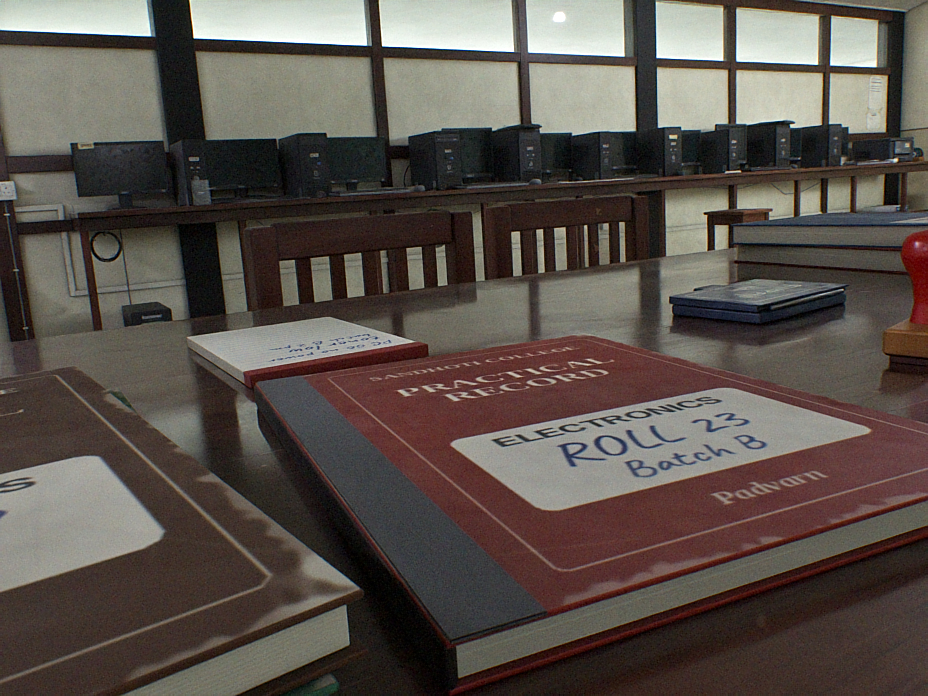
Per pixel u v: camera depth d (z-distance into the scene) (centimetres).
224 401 42.9
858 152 706.9
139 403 43.6
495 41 774.3
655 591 18.7
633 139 563.1
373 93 478.4
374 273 119.3
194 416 40.2
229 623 12.7
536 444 28.4
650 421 30.3
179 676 12.0
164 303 430.7
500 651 17.1
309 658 13.3
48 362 57.8
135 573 14.6
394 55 480.1
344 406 35.4
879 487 22.7
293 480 30.0
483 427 30.9
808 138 655.8
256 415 39.6
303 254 112.3
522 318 64.1
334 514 25.1
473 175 498.7
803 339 49.3
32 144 389.5
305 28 662.9
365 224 117.0
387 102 483.8
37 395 30.0
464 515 22.6
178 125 420.7
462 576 19.0
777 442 27.1
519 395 35.3
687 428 29.2
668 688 16.3
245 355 51.4
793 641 17.7
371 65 475.6
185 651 12.0
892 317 54.6
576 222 154.9
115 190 393.4
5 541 16.5
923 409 33.8
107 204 404.5
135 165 396.0
